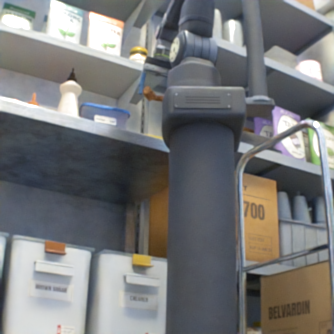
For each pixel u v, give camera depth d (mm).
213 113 1257
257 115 1404
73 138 1497
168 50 1724
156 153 1586
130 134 1527
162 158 1621
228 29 2228
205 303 1108
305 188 2299
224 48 2065
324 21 2470
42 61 1941
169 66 1725
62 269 1345
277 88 2340
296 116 2233
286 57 2298
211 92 1277
